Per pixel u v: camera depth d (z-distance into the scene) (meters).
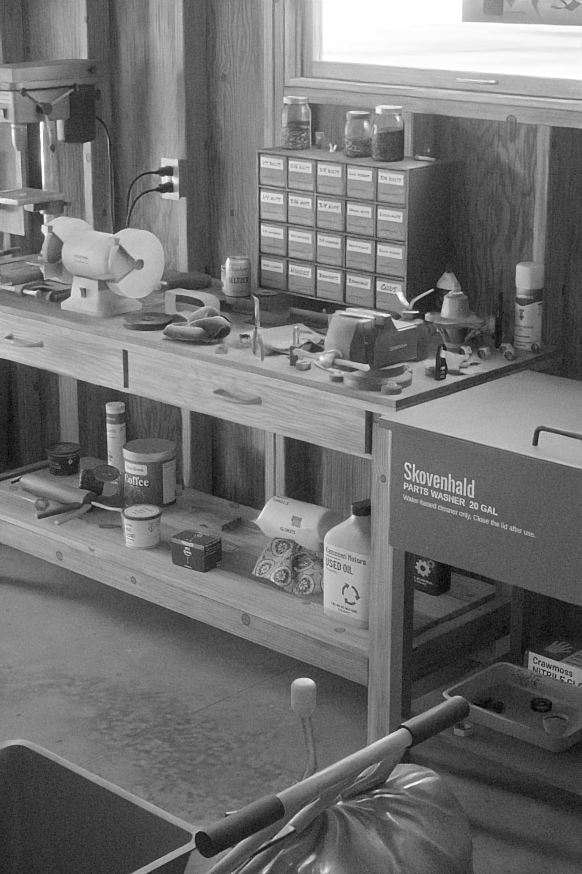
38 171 5.257
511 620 3.849
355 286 4.099
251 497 4.909
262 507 4.886
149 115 4.849
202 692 4.151
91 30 4.832
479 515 3.258
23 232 5.200
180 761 3.808
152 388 4.094
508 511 3.206
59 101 4.609
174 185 4.647
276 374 3.707
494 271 4.118
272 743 3.892
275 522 4.412
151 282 4.217
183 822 2.389
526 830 3.515
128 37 4.837
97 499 4.705
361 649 3.811
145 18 4.771
